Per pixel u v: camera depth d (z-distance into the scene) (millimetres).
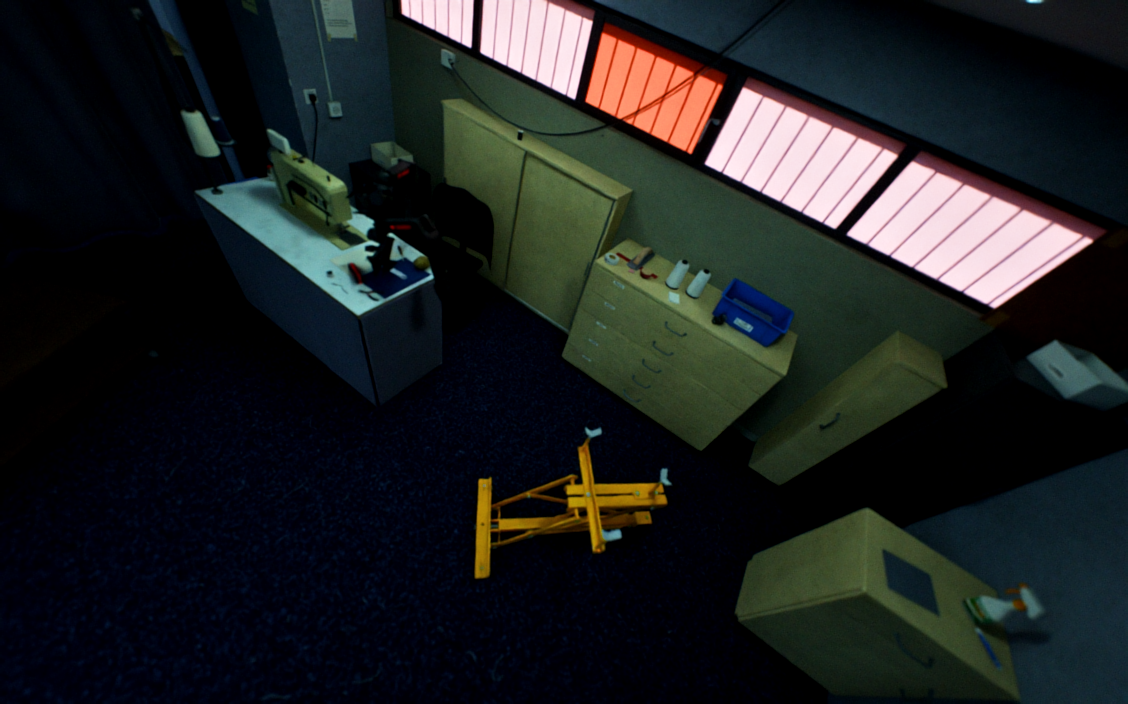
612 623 1864
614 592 1957
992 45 1348
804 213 1997
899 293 1891
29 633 1376
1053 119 1364
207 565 1623
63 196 2348
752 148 1970
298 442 2045
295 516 1820
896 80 1515
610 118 2220
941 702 1455
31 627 1387
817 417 2181
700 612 1999
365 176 2962
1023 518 1601
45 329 1664
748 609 1928
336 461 2031
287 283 1956
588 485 1791
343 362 2162
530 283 3012
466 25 2434
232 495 1811
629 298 2243
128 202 2527
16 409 1680
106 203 2508
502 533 2006
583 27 2086
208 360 2217
